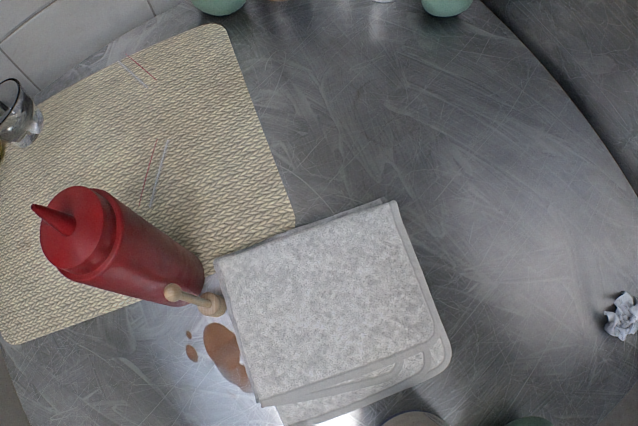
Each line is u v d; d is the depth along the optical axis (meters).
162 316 0.343
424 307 0.335
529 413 0.310
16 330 0.333
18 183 0.382
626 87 0.324
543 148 0.385
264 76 0.413
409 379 0.319
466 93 0.404
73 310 0.341
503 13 0.442
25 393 0.317
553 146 0.386
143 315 0.344
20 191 0.379
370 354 0.319
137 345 0.336
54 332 0.338
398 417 0.296
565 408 0.308
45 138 0.398
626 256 0.349
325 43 0.424
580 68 0.376
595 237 0.356
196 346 0.336
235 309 0.328
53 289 0.347
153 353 0.334
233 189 0.372
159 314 0.344
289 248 0.341
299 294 0.334
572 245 0.354
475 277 0.349
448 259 0.354
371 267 0.340
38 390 0.319
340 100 0.402
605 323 0.330
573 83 0.401
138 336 0.338
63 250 0.176
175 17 0.446
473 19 0.437
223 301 0.339
